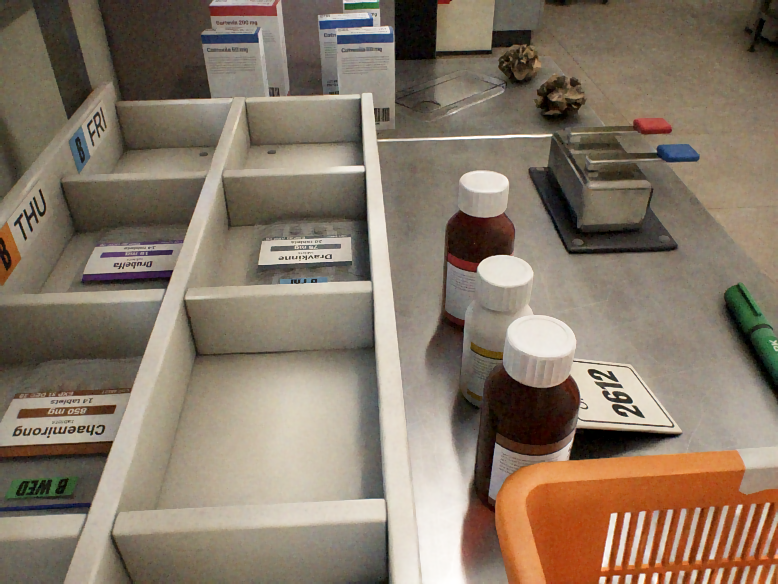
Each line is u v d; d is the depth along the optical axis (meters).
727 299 0.486
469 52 3.574
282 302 0.423
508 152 0.706
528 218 0.597
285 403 0.411
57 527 0.288
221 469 0.371
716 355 0.450
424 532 0.345
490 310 0.377
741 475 0.267
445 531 0.346
